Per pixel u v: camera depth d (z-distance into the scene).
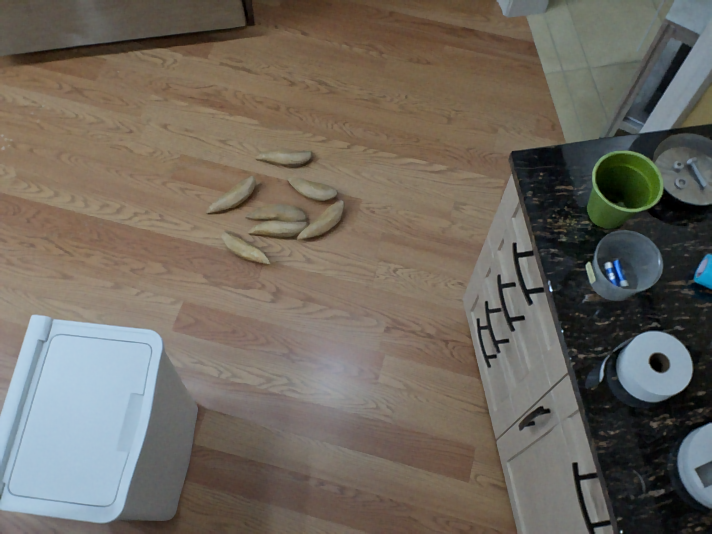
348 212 2.301
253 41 2.565
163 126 2.416
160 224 2.271
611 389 1.151
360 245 2.255
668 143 1.303
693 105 1.492
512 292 1.551
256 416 2.036
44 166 2.347
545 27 2.613
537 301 1.377
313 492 1.957
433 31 2.598
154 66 2.513
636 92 2.155
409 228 2.282
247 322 2.146
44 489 1.410
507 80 2.517
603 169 1.217
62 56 2.524
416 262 2.235
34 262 2.212
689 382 1.158
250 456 1.992
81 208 2.288
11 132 2.396
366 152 2.392
